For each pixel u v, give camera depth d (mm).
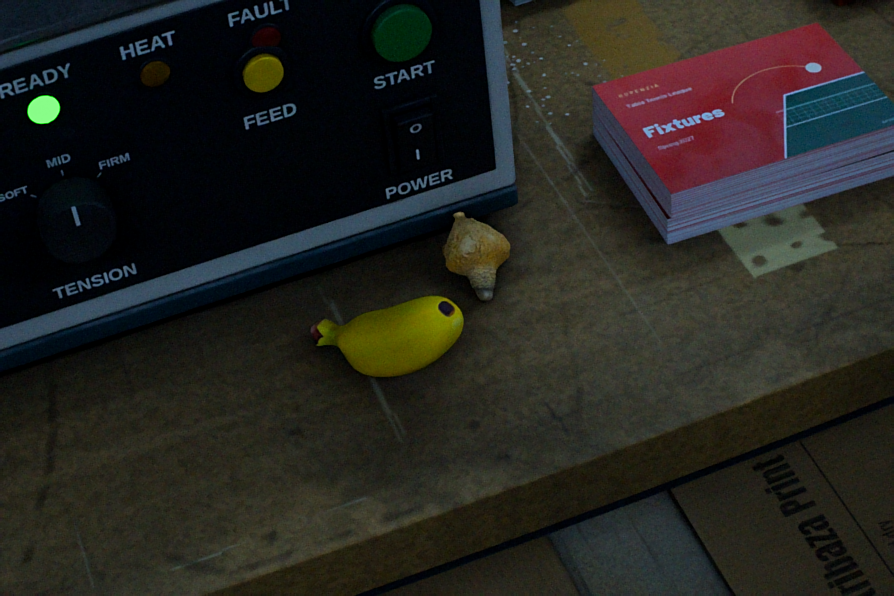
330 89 834
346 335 852
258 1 787
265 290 921
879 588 1518
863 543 1558
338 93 837
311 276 926
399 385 860
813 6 1065
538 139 992
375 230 906
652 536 1602
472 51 850
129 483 830
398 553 806
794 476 1626
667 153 915
